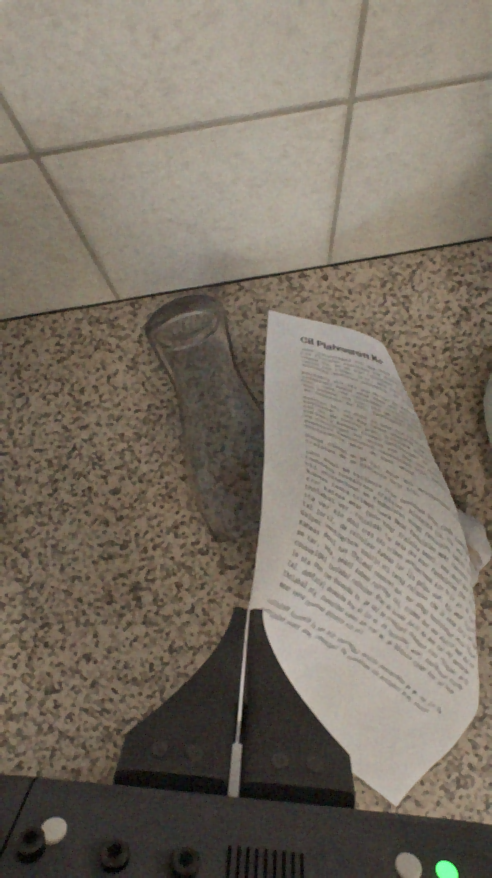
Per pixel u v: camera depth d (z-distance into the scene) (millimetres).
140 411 410
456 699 332
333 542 259
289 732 166
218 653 196
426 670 313
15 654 379
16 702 373
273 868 129
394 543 283
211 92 263
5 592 388
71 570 389
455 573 303
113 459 403
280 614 249
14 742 368
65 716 369
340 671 298
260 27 236
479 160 338
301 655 277
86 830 133
